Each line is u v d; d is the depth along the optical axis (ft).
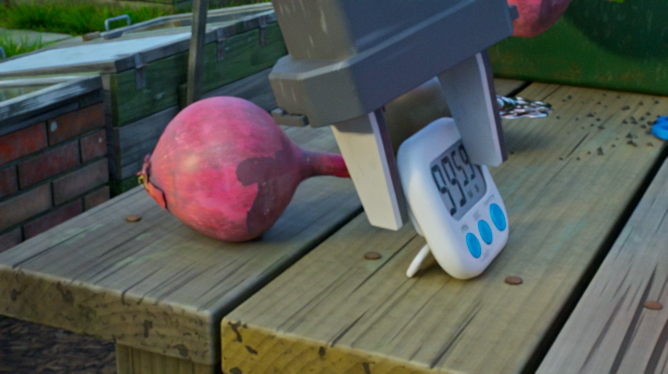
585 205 1.960
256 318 1.494
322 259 1.699
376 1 1.442
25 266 1.654
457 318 1.504
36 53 11.226
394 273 1.651
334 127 1.580
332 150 2.262
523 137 2.379
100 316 1.600
